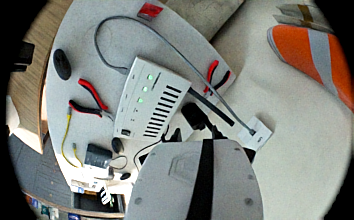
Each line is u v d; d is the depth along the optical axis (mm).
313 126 121
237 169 66
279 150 188
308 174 98
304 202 69
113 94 211
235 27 400
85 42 118
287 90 199
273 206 135
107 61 165
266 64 262
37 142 170
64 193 415
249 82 306
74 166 267
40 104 154
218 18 369
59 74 103
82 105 186
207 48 229
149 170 79
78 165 277
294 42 102
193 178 67
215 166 73
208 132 383
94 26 108
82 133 223
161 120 262
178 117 331
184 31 186
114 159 323
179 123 349
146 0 116
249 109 288
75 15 67
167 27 169
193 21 381
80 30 96
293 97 182
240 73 340
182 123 354
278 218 103
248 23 337
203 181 56
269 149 211
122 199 898
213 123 378
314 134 115
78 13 68
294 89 180
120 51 165
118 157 330
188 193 54
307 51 79
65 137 198
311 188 73
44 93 451
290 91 191
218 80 303
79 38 105
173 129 355
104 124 243
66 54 106
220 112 172
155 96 218
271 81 244
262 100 260
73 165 265
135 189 61
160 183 64
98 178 372
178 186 60
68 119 174
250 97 294
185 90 237
